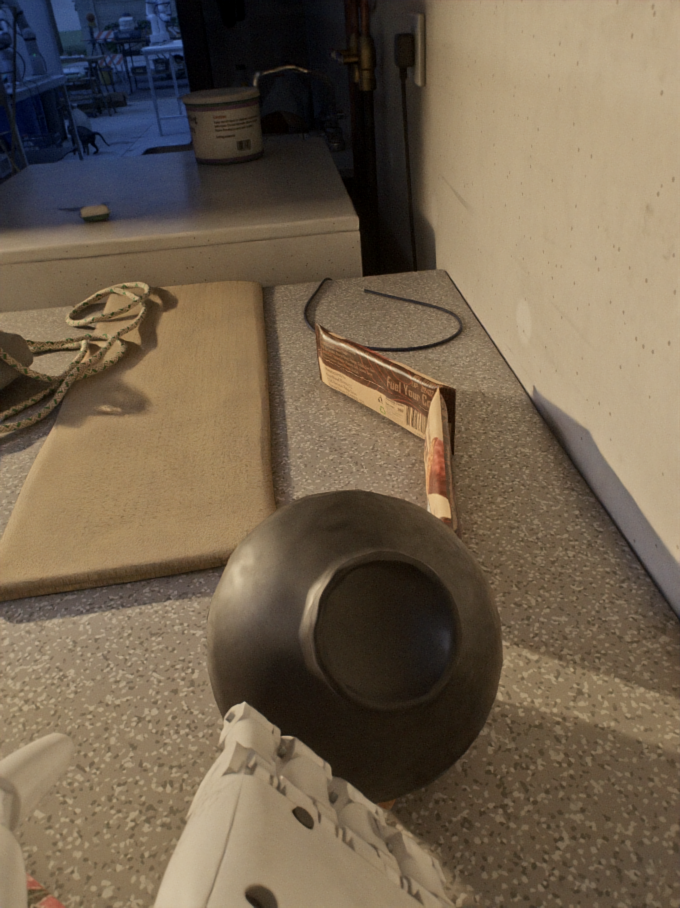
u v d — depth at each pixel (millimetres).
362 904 139
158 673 402
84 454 591
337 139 1897
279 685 280
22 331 869
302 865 136
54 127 8401
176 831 324
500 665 320
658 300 397
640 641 396
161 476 556
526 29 557
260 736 198
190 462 570
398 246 1359
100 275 996
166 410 649
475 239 779
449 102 831
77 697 392
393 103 1237
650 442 424
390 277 937
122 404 664
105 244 975
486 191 716
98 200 1190
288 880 129
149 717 377
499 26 622
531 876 297
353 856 157
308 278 1024
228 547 473
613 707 361
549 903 288
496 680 316
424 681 276
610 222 446
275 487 548
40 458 590
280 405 660
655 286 398
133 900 300
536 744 347
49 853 320
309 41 3778
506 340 701
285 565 296
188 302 887
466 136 771
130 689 394
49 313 916
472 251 797
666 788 324
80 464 578
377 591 284
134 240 976
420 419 574
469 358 714
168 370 722
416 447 581
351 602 281
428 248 1057
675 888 289
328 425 622
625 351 444
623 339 445
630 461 454
